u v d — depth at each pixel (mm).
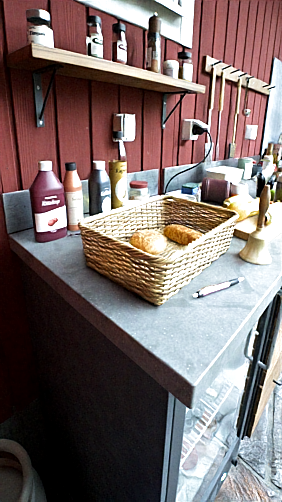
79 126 838
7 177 708
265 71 1833
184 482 876
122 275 499
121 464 567
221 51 1351
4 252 749
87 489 795
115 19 840
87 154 886
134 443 500
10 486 726
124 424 512
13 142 707
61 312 612
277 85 2017
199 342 391
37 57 546
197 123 1190
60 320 628
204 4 1158
